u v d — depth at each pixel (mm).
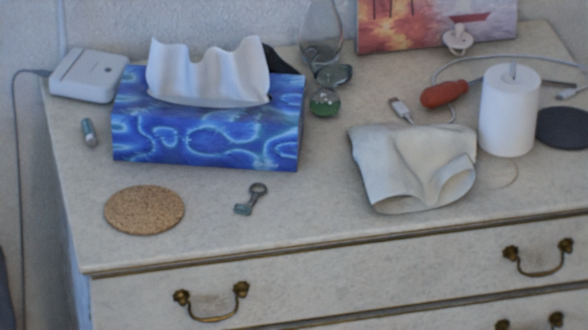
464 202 2176
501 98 2207
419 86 2391
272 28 2482
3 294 2418
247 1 2445
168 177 2206
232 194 2179
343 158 2248
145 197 2162
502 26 2483
